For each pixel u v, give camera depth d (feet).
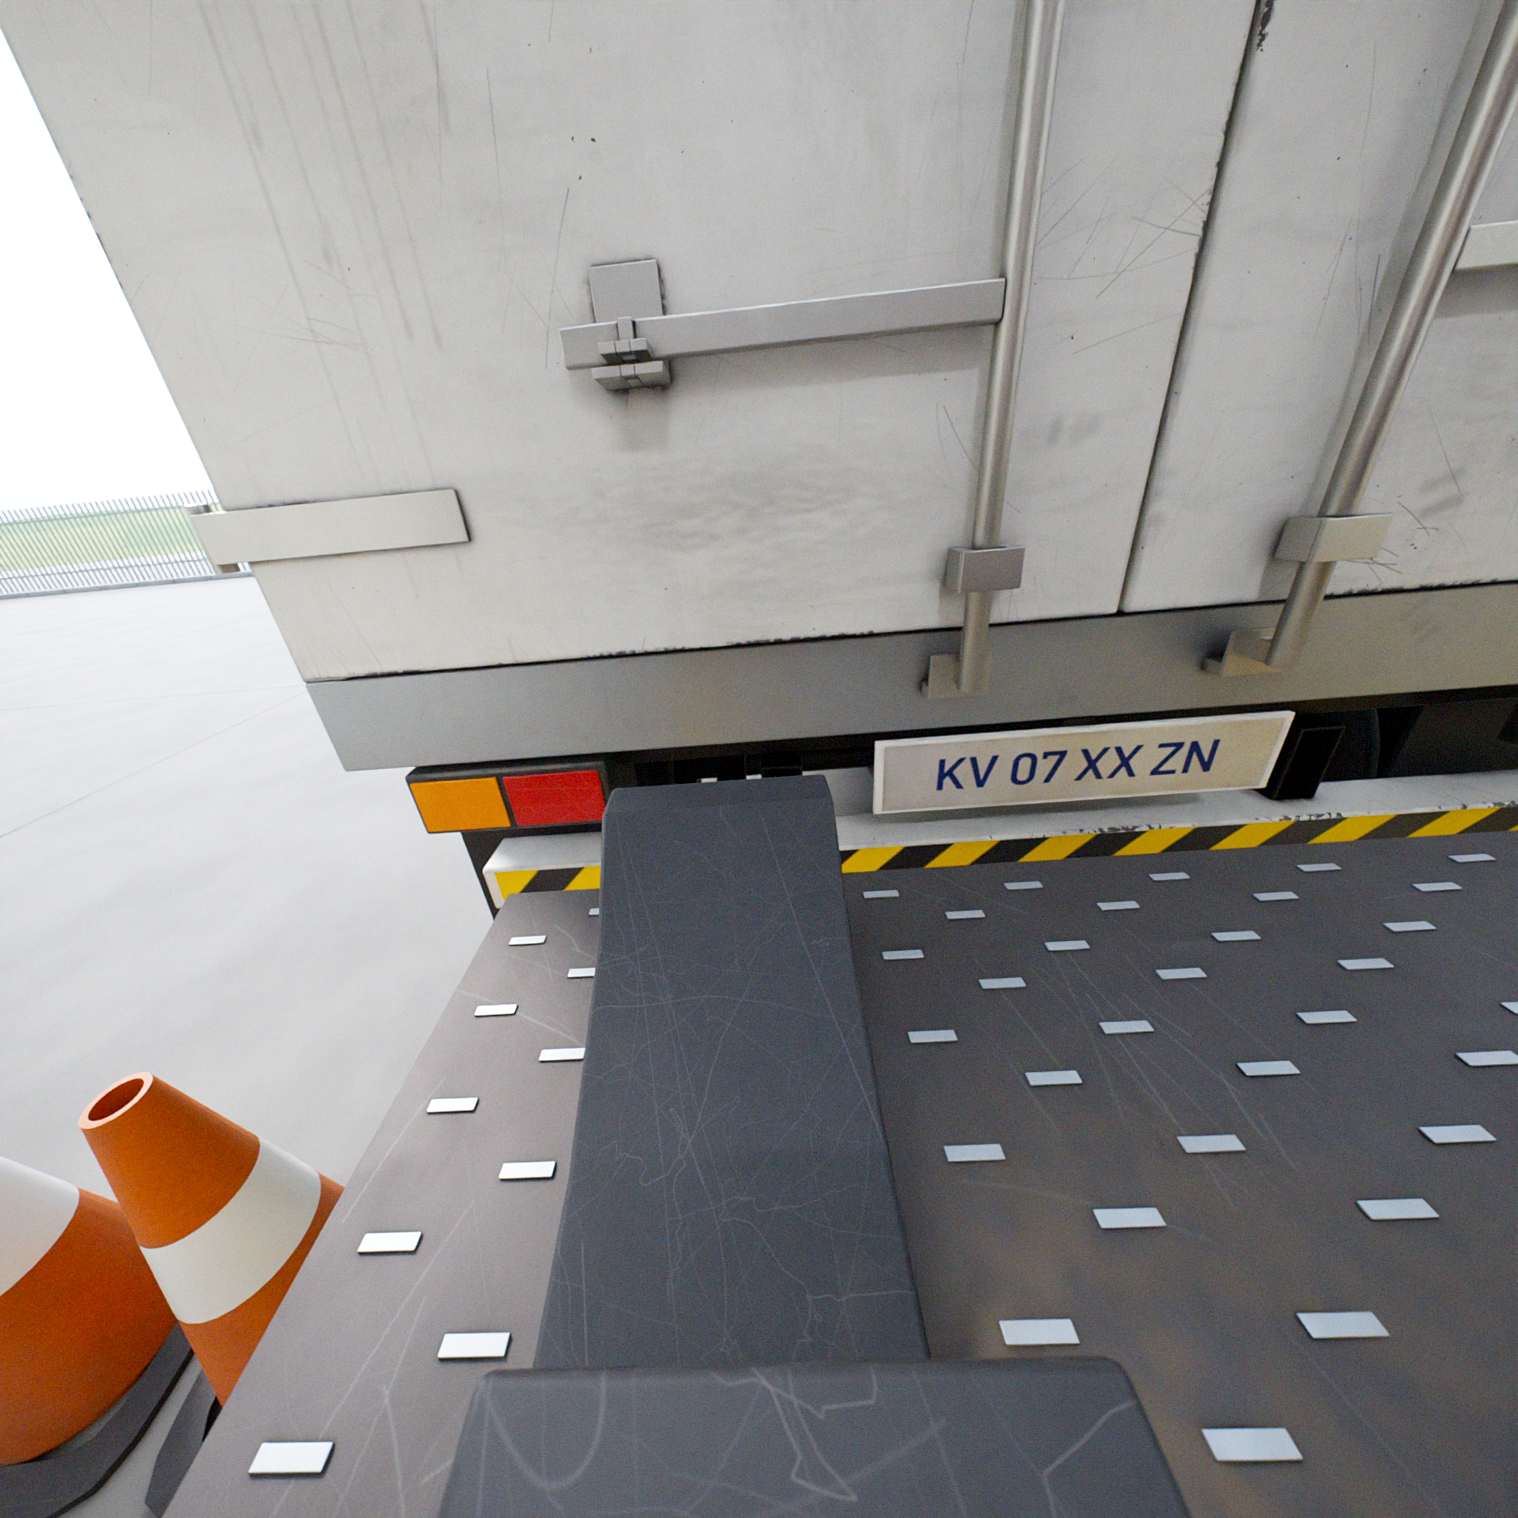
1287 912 0.919
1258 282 1.411
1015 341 1.378
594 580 1.762
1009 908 0.983
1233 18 1.207
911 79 1.253
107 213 1.369
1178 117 1.277
